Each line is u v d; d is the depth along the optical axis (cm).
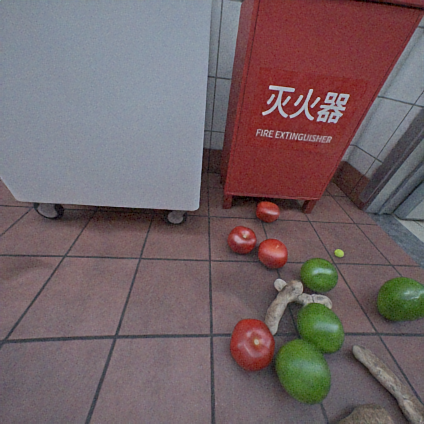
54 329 40.9
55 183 50.6
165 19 32.3
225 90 77.6
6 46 33.9
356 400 37.6
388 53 48.4
